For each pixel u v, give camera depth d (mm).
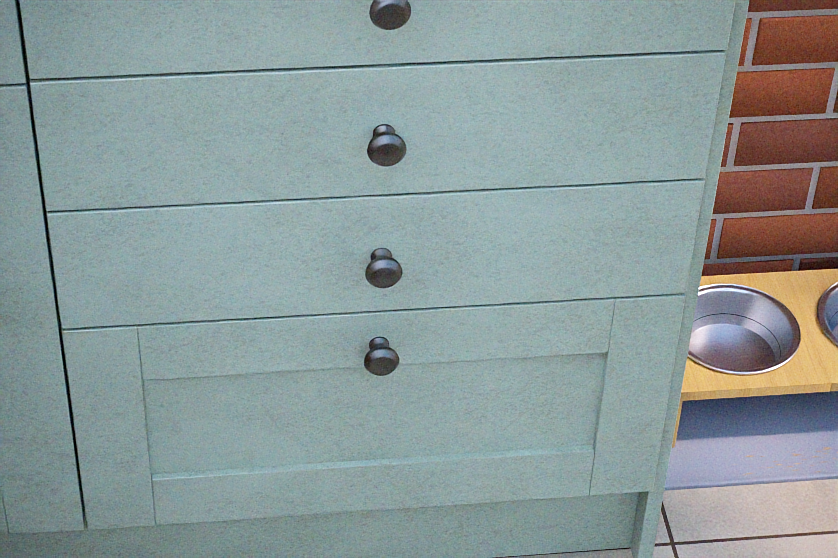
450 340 1819
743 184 2322
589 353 1864
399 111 1629
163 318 1756
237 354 1798
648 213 1740
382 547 2086
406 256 1740
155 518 1938
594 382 1892
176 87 1584
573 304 1806
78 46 1546
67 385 1819
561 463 1956
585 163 1692
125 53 1556
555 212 1726
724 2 1593
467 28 1580
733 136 2276
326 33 1566
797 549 2145
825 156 2308
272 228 1699
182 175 1647
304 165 1656
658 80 1640
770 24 2165
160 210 1670
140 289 1729
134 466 1883
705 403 2315
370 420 1891
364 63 1591
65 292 1720
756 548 2144
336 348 1808
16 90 1567
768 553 2139
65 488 1892
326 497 1947
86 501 1908
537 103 1641
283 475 1918
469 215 1716
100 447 1859
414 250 1737
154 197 1659
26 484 1882
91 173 1634
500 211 1718
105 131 1606
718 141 1719
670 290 1809
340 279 1749
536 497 1987
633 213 1738
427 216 1711
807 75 2222
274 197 1675
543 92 1633
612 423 1924
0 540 2004
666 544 2146
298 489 1934
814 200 2356
